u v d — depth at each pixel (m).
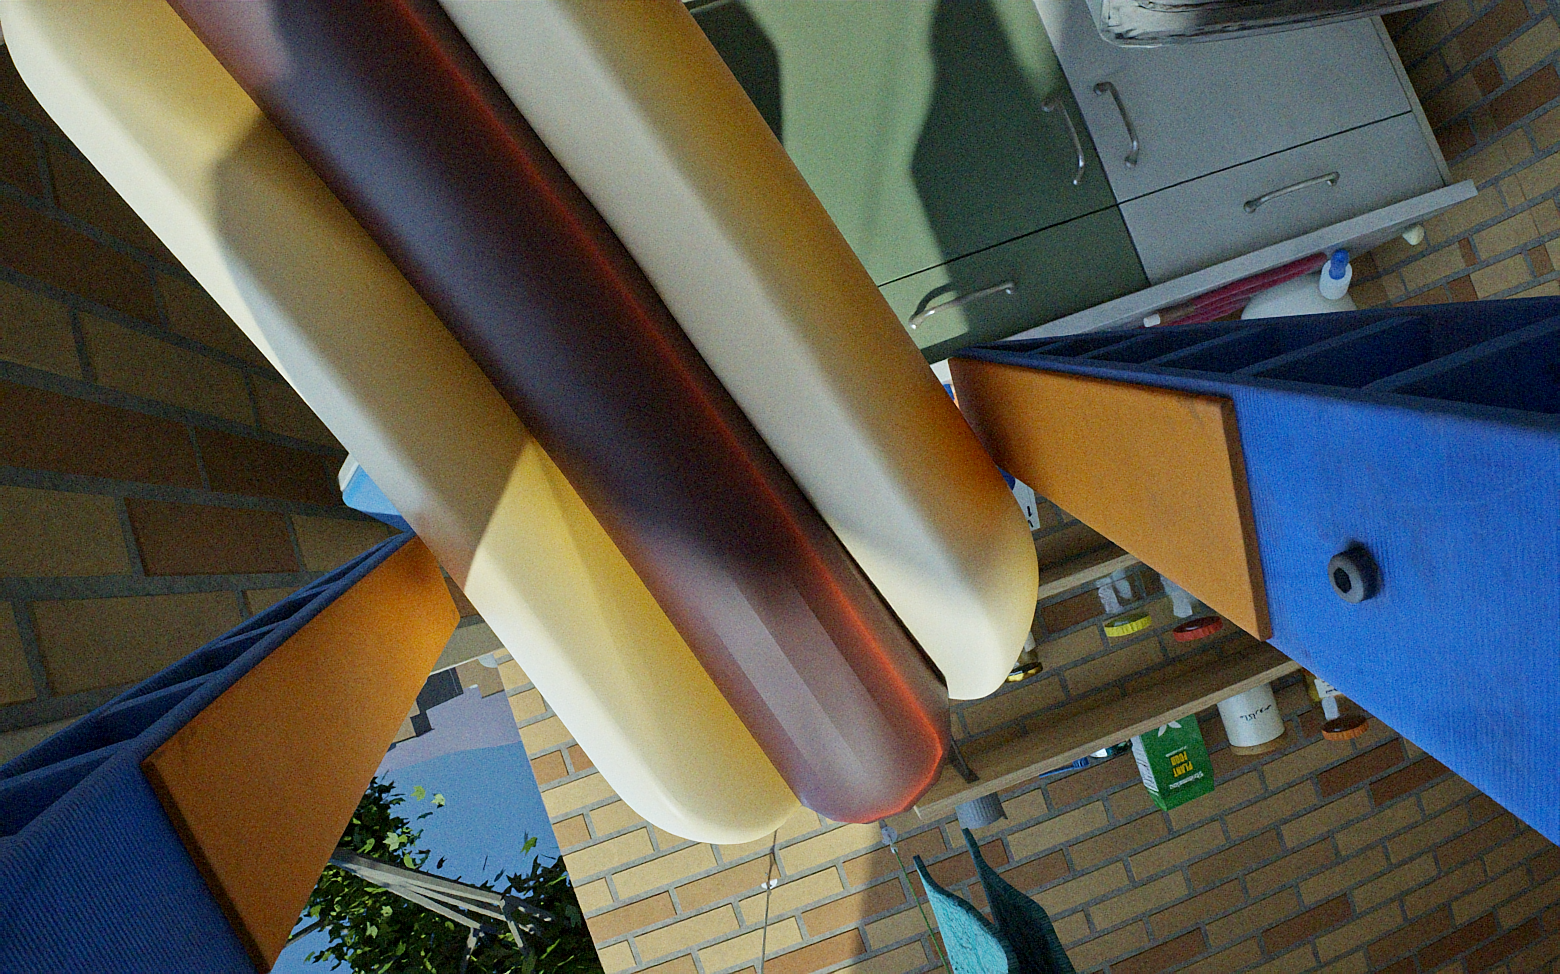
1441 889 1.849
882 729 0.100
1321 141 1.422
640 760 0.101
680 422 0.098
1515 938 1.845
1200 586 0.068
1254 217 1.410
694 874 1.825
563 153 0.095
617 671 0.102
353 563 0.106
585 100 0.089
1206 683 1.743
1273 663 1.702
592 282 0.096
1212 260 1.404
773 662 0.100
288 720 0.072
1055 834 1.842
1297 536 0.055
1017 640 0.099
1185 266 1.402
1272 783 1.858
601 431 0.098
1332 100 1.428
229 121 0.089
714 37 1.411
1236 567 0.062
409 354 0.099
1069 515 1.886
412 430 0.097
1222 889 1.841
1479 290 1.672
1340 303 1.685
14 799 0.056
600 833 1.825
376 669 0.091
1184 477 0.065
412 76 0.087
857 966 1.817
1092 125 1.414
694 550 0.100
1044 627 1.872
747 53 1.410
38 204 0.566
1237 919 1.838
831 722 0.100
